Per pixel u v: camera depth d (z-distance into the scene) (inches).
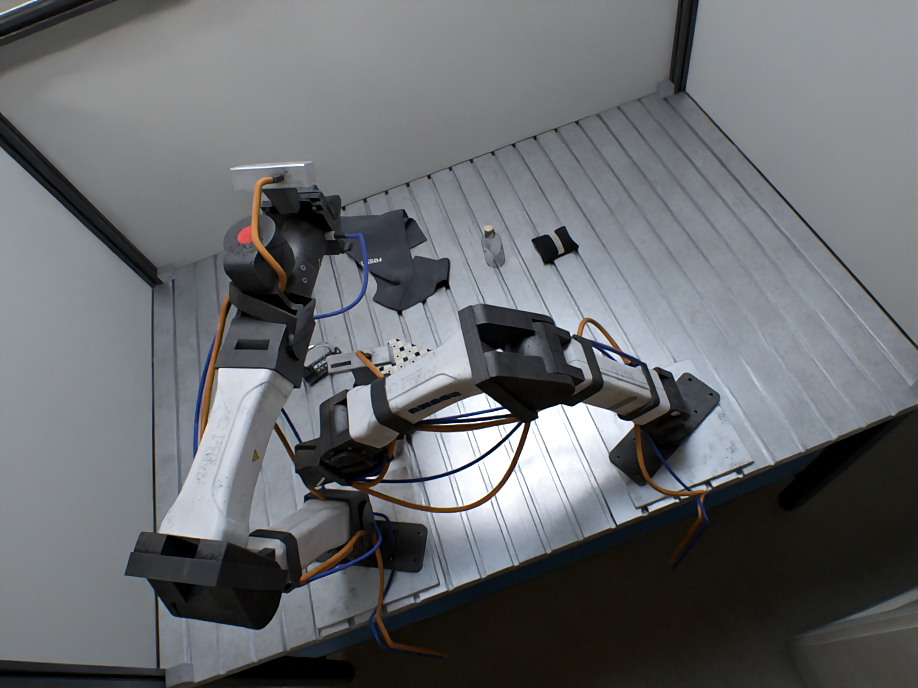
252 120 42.67
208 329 47.14
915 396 34.33
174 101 39.69
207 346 46.21
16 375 31.65
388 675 57.21
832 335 37.71
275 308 23.55
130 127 40.12
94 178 42.24
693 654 53.55
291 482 38.77
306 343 24.91
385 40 41.01
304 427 40.77
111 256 46.10
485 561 33.91
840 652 41.49
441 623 58.91
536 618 57.60
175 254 50.20
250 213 49.30
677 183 47.01
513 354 23.30
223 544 19.11
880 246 36.00
